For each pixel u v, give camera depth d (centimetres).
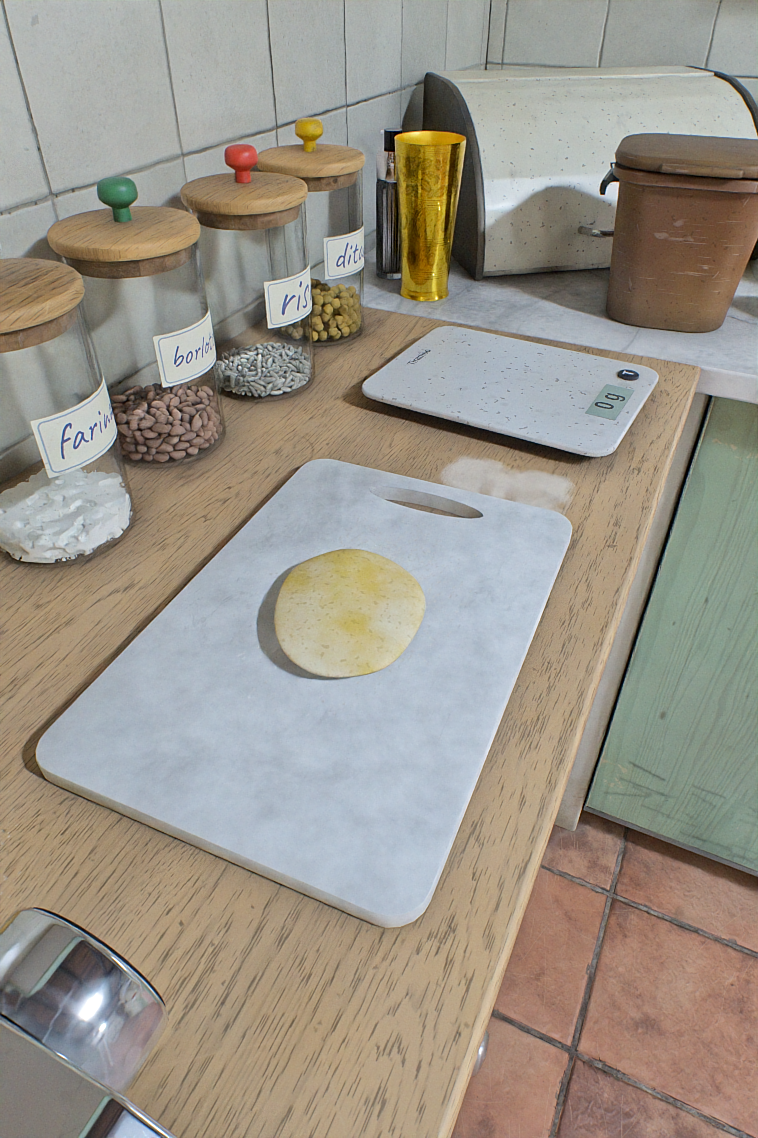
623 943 115.2
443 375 64.9
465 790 33.6
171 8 57.2
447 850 31.5
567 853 126.7
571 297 84.8
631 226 72.1
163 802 33.1
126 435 55.0
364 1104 25.3
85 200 54.9
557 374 65.1
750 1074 101.6
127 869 31.8
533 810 34.0
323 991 28.1
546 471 56.3
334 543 47.6
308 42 74.0
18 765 35.9
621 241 73.9
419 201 76.8
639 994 109.5
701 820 112.3
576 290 86.5
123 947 29.3
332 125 82.1
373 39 84.9
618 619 44.1
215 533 50.2
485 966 28.8
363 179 91.7
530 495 53.8
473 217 86.3
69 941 15.8
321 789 33.6
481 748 35.3
